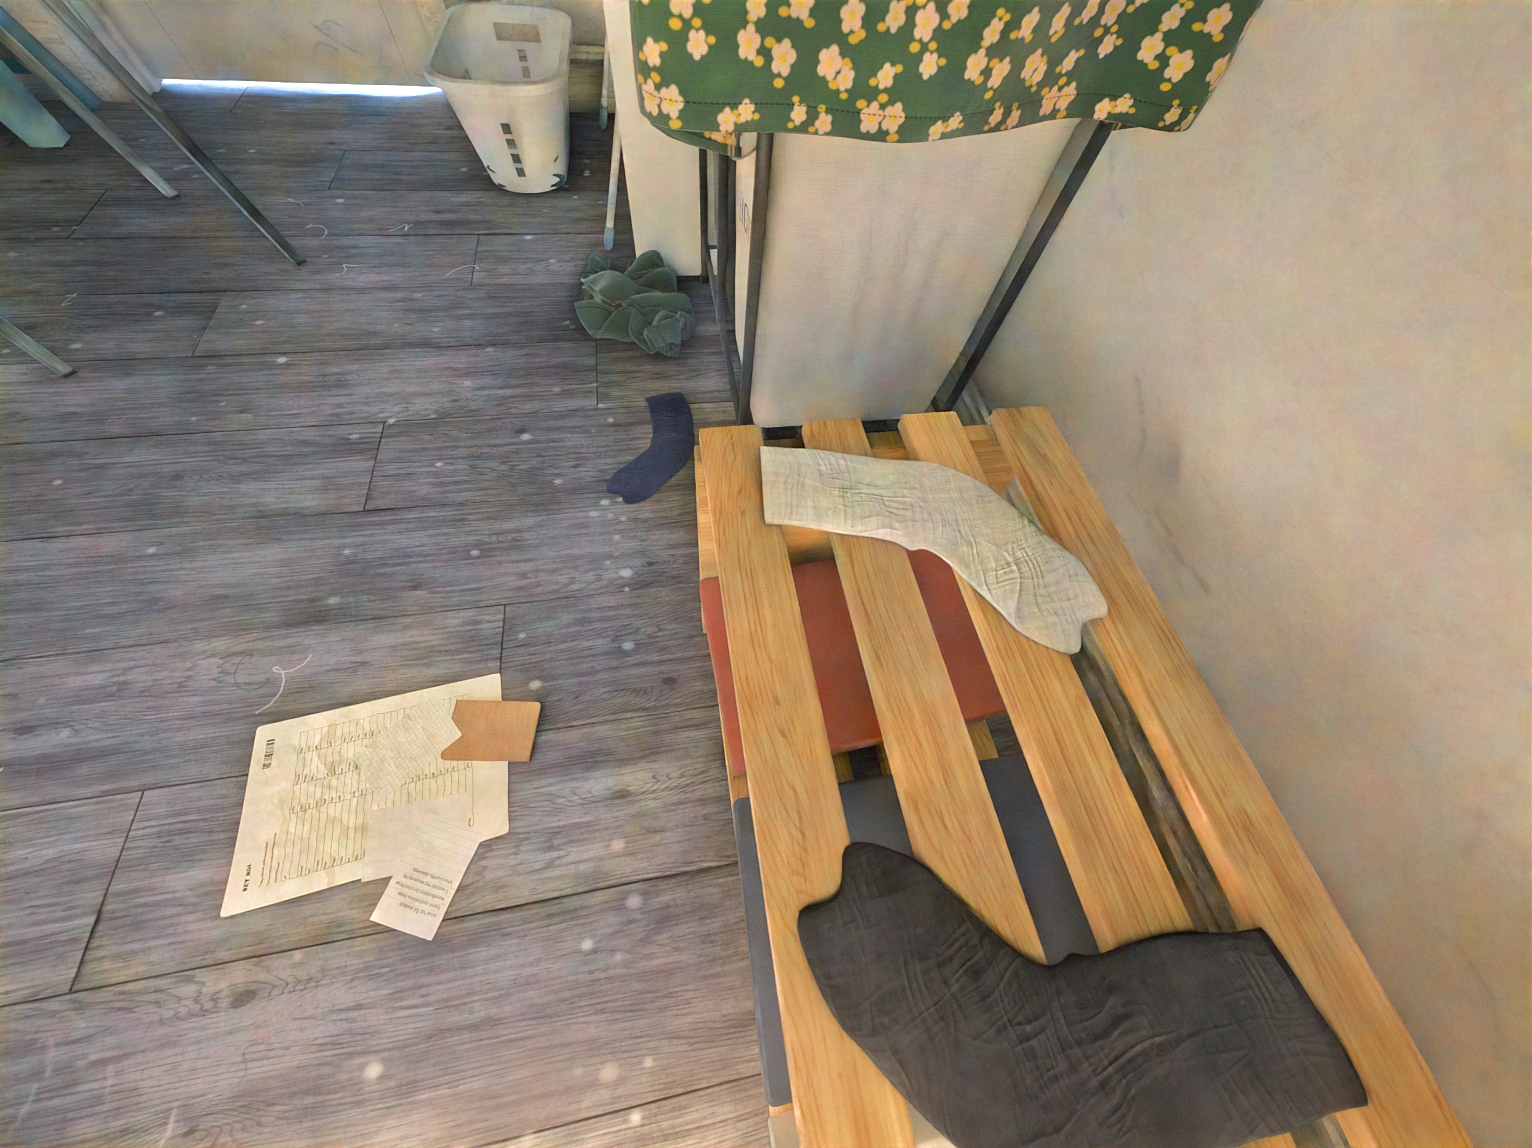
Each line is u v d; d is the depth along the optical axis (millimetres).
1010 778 454
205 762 621
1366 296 374
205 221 1115
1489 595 332
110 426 842
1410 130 344
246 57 1351
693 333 1067
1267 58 417
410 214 1187
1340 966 259
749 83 333
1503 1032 346
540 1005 538
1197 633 526
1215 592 503
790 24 315
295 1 1281
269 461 834
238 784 613
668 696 703
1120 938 257
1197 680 329
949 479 389
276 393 902
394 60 1401
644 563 799
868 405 823
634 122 897
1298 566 433
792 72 336
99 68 1263
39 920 539
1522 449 313
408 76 1433
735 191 772
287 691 667
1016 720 314
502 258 1136
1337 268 388
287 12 1295
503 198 1248
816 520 361
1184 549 530
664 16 292
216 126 1300
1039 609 339
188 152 862
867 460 391
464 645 715
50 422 836
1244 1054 235
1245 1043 237
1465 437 335
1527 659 319
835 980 235
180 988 522
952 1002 236
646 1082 516
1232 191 452
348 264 1084
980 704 484
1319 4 383
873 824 427
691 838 623
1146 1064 230
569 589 768
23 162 1164
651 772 655
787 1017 232
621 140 917
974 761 293
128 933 540
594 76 1423
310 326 988
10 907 542
